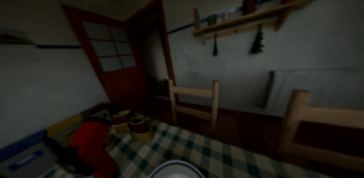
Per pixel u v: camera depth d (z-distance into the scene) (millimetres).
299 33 714
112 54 1452
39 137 762
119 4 1609
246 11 745
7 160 586
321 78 679
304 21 673
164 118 1429
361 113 175
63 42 1052
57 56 1015
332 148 645
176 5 1131
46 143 762
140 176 205
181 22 1195
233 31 941
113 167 215
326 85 680
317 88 714
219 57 1143
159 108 1758
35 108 886
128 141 313
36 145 704
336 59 663
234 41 987
